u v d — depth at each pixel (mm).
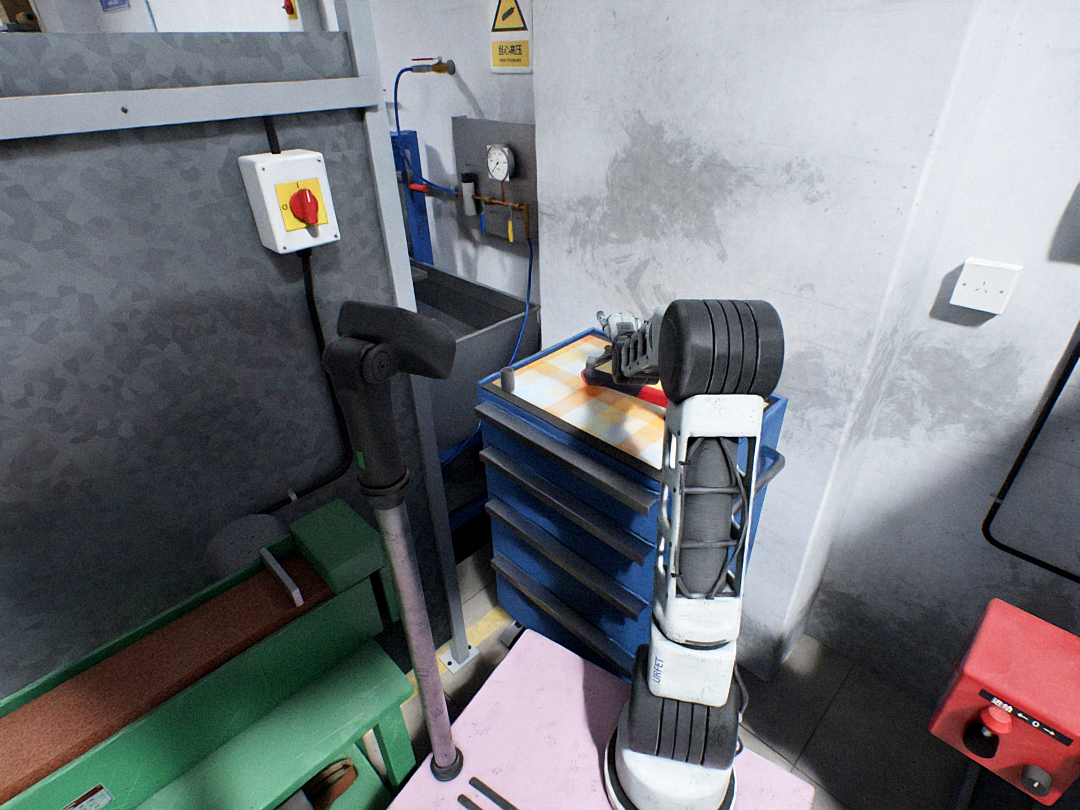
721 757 683
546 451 1130
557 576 1366
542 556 1379
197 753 752
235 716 774
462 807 832
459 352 1729
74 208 717
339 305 1020
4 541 793
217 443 955
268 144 846
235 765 756
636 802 778
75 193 713
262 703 799
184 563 990
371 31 877
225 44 766
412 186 2073
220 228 841
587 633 1324
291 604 803
